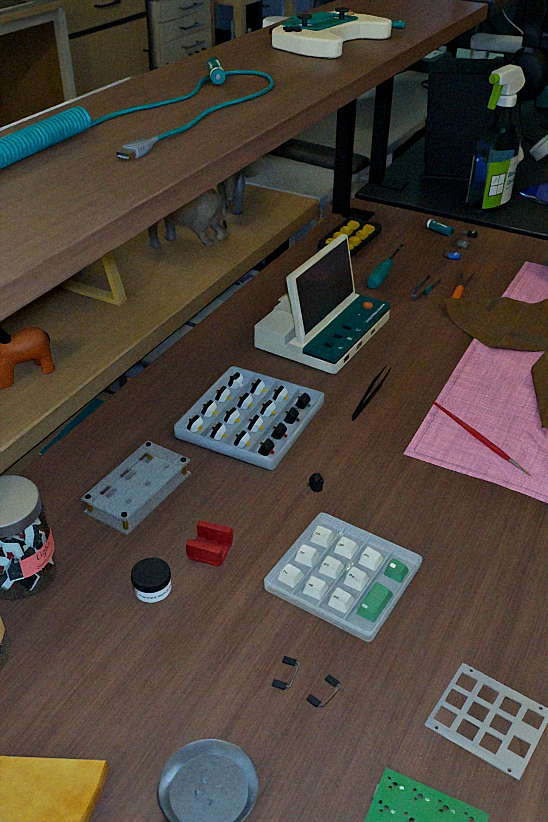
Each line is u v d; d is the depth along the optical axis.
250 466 0.838
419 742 0.592
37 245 0.490
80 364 0.951
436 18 1.038
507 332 1.049
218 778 0.566
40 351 0.908
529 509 0.790
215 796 0.555
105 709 0.612
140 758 0.580
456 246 1.258
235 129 0.666
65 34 2.995
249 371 0.950
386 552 0.744
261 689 0.627
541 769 0.575
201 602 0.696
